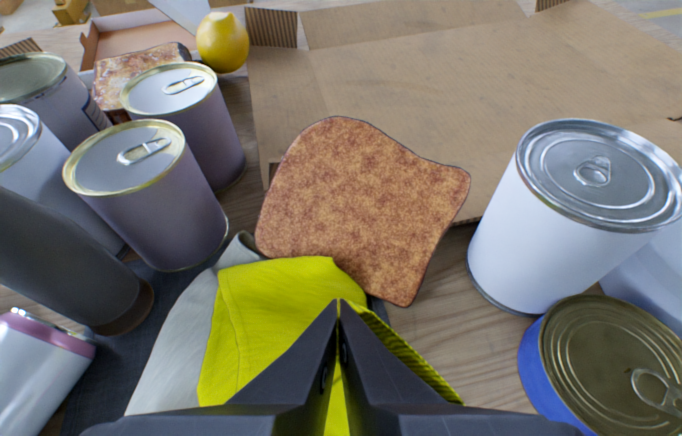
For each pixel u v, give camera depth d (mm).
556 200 160
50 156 207
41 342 183
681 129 337
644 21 503
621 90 391
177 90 263
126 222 212
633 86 393
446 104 384
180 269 262
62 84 242
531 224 173
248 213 300
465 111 375
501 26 498
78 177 205
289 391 70
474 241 242
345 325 100
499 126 357
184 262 257
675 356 186
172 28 530
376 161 227
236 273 220
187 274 263
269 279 217
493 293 232
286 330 205
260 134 335
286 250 228
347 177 227
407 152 227
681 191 162
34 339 182
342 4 572
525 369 203
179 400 175
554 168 174
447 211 225
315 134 229
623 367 183
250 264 223
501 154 330
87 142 224
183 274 263
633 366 183
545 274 189
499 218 197
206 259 268
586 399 174
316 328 98
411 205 226
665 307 200
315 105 385
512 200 181
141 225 216
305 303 227
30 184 197
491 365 217
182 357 194
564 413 176
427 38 481
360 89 407
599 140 186
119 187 198
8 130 206
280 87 397
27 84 238
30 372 178
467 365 218
